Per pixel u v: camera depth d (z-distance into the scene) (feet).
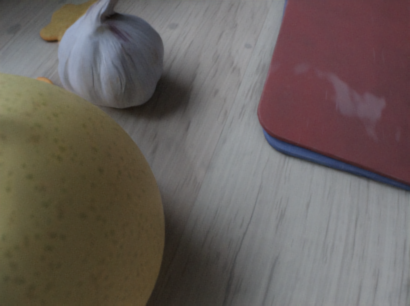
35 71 0.439
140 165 0.195
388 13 0.525
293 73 0.412
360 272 0.301
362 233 0.324
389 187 0.355
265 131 0.378
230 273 0.301
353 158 0.346
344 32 0.473
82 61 0.290
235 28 0.497
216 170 0.361
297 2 0.511
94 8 0.284
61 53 0.309
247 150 0.376
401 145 0.358
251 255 0.311
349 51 0.447
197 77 0.434
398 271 0.300
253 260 0.309
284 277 0.300
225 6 0.531
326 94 0.395
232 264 0.306
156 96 0.414
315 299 0.287
